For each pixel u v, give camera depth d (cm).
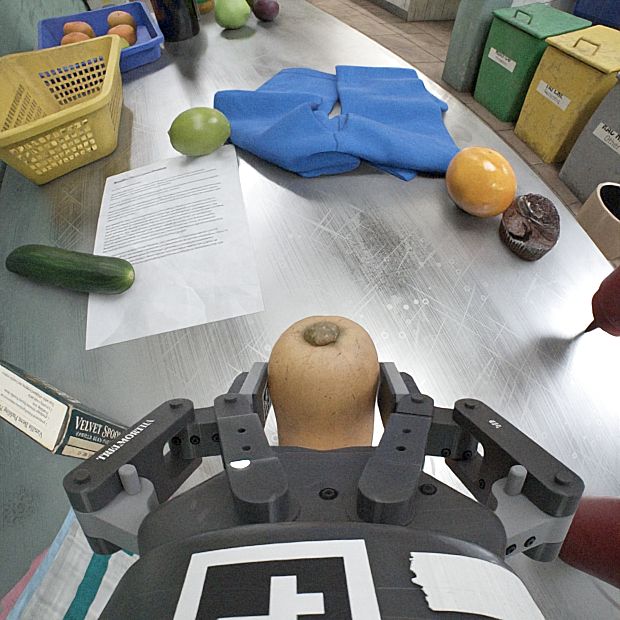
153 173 39.4
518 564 20.7
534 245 30.4
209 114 35.3
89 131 36.6
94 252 34.4
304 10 68.0
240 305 31.0
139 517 7.6
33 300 32.1
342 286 31.6
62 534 21.3
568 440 24.6
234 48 56.6
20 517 22.6
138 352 29.3
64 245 35.2
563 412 25.8
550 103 135.2
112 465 8.5
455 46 168.3
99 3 152.7
